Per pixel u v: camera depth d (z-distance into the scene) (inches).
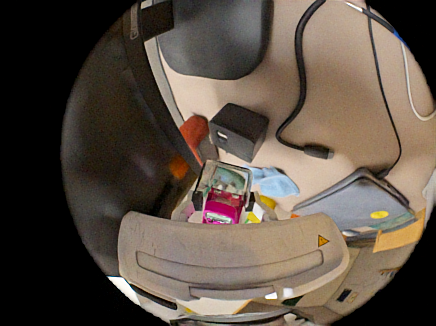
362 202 6.31
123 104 2.30
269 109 6.22
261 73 4.81
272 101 5.75
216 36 3.43
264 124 6.49
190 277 1.98
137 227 2.62
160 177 5.06
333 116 4.67
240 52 3.78
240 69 4.43
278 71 4.40
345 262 2.10
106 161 2.20
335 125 4.93
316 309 29.93
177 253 2.47
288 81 4.56
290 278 2.19
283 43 3.33
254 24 2.65
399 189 4.26
